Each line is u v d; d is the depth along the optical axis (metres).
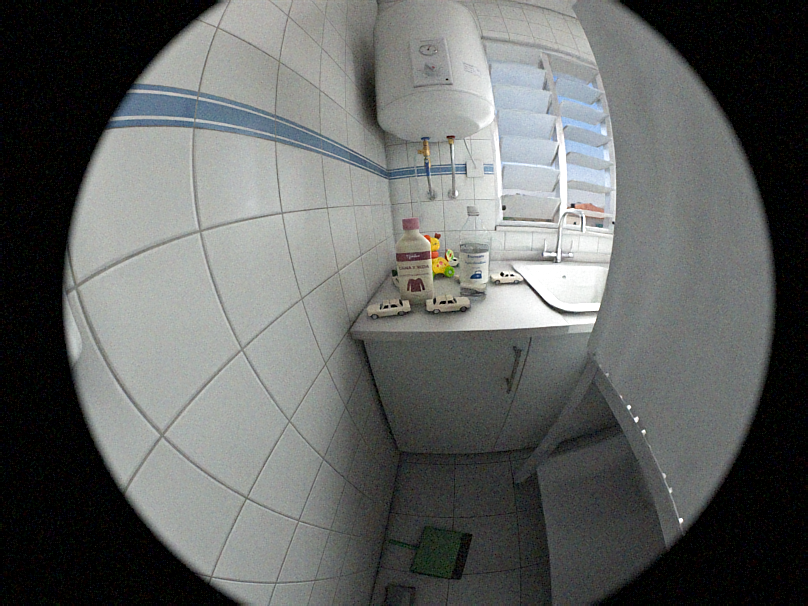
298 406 0.286
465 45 0.307
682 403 0.098
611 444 0.540
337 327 0.454
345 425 0.435
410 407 0.679
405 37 0.293
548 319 0.470
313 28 0.158
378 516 0.504
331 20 0.186
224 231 0.167
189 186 0.106
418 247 0.535
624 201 0.225
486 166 0.817
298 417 0.280
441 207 0.927
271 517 0.137
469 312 0.545
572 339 0.496
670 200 0.124
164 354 0.089
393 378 0.620
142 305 0.069
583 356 0.518
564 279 0.849
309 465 0.270
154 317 0.082
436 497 0.693
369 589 0.221
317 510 0.238
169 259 0.099
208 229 0.143
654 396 0.158
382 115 0.492
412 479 0.794
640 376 0.197
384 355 0.582
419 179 0.881
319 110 0.303
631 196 0.205
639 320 0.218
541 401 0.616
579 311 0.464
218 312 0.163
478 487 0.715
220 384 0.152
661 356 0.160
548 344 0.511
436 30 0.269
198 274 0.136
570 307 0.483
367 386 0.604
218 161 0.133
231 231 0.177
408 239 0.533
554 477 0.522
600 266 0.795
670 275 0.147
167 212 0.087
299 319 0.320
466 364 0.565
